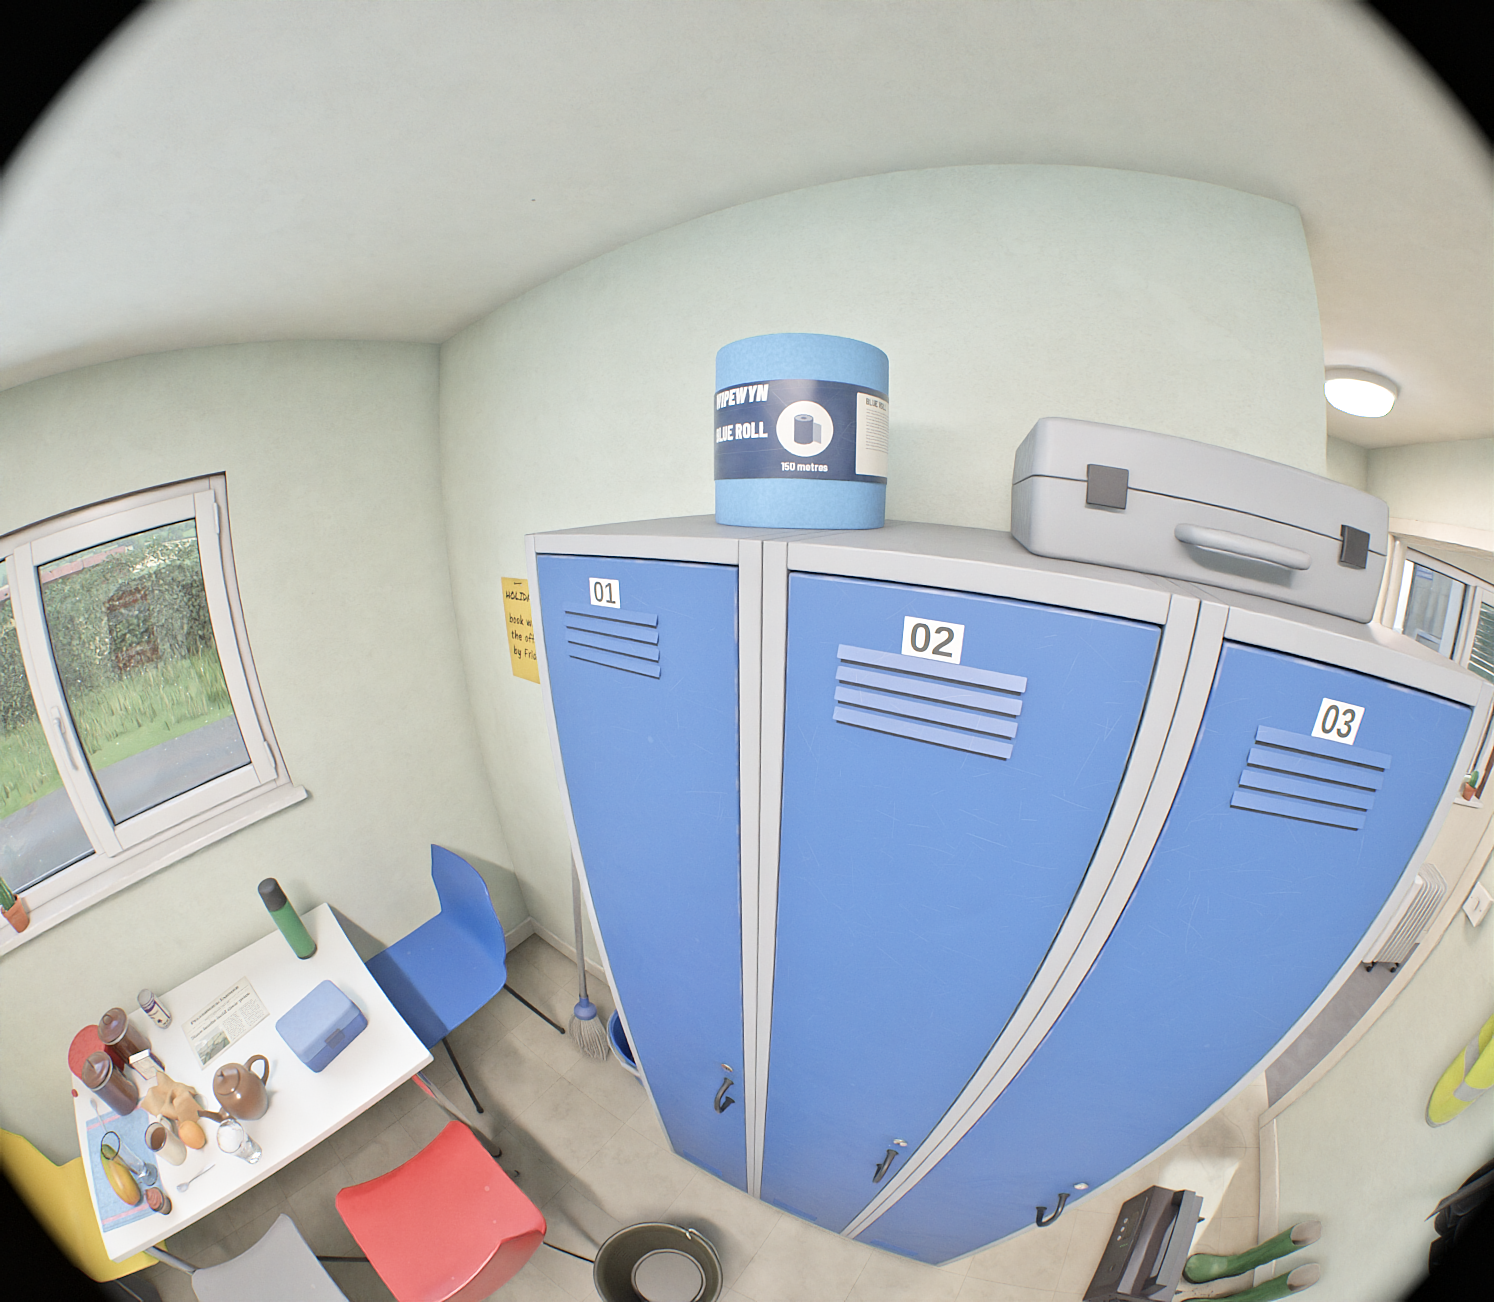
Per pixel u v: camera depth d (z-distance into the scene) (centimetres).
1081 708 28.0
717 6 21.1
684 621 42.3
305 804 110.8
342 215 42.6
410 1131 98.6
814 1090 56.3
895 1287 65.6
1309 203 19.6
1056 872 31.5
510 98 31.1
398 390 114.7
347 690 121.6
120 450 46.8
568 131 41.0
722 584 39.2
